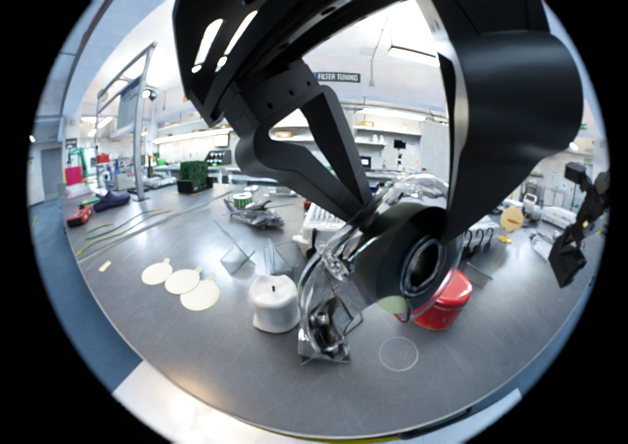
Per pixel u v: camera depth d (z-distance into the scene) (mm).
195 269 296
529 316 88
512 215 367
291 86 57
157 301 176
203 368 103
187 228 481
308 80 64
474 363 84
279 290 215
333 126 74
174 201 743
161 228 439
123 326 88
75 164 1053
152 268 249
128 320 104
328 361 150
